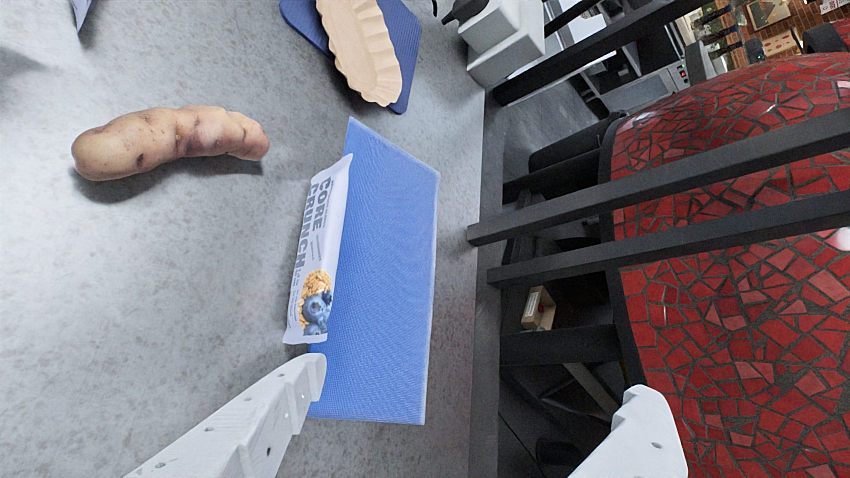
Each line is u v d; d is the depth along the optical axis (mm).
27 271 247
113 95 301
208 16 370
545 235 2130
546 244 2115
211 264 324
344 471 365
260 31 406
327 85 453
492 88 885
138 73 317
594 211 472
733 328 998
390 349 428
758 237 487
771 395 966
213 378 306
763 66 1287
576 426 1915
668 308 1093
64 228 264
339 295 400
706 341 1033
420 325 467
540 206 509
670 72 3655
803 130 353
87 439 249
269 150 383
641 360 1149
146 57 324
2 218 245
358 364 396
